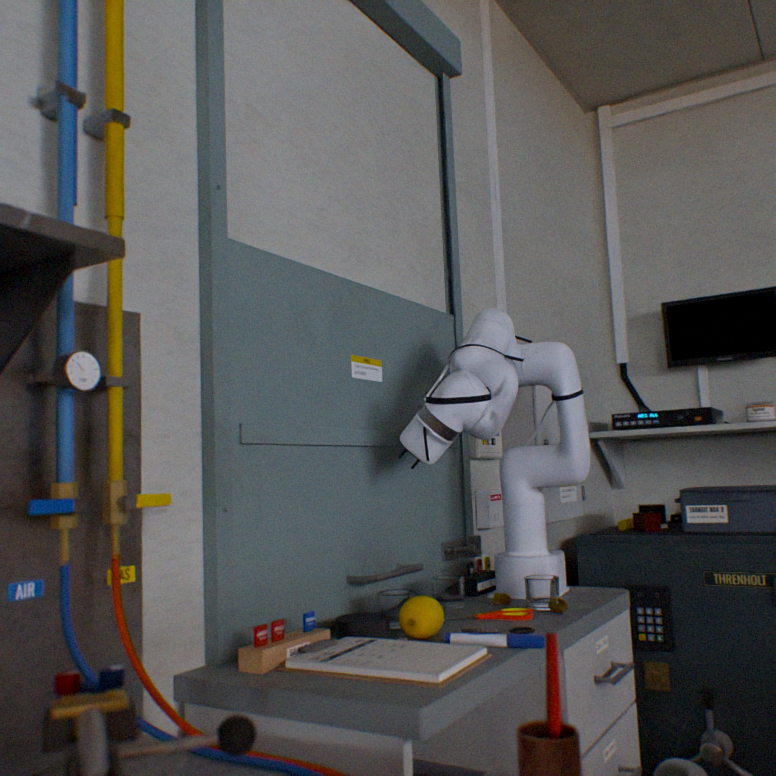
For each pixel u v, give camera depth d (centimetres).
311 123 134.2
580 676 122.1
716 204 261.5
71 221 84.5
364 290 140.6
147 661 93.8
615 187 279.2
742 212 257.0
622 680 141.3
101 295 93.0
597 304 278.4
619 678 127.2
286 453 117.3
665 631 195.4
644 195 274.3
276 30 128.0
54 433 84.0
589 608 131.2
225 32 116.9
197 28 110.9
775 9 226.8
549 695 61.5
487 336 135.9
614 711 135.5
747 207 256.3
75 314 87.7
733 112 260.7
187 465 102.3
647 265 272.0
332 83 141.1
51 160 88.7
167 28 106.5
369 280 145.9
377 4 150.6
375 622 111.2
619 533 214.3
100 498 88.3
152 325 99.3
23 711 78.1
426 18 164.8
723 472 254.4
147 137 101.5
